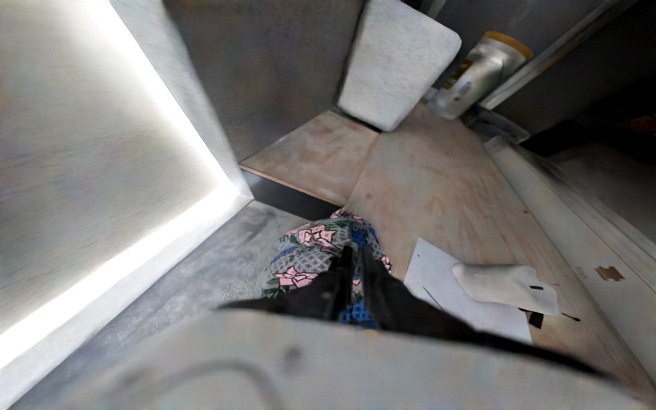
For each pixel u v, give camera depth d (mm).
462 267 224
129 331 183
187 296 216
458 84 808
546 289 173
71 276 170
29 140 104
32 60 90
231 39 127
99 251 181
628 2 678
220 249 263
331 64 306
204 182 263
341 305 61
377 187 295
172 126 173
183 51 106
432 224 282
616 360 229
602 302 288
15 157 103
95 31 102
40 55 92
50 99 102
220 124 164
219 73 133
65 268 162
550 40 816
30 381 148
